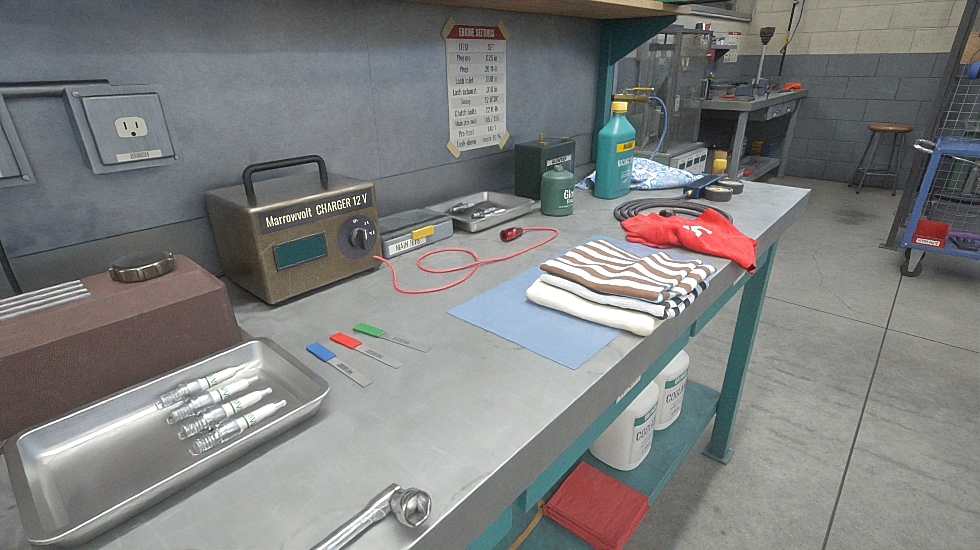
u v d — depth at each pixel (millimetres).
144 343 520
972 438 1677
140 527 372
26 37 577
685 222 927
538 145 1180
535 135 1357
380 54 932
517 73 1235
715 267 814
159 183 716
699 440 1686
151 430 465
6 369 442
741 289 2768
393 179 1041
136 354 517
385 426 471
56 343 465
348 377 545
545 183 1070
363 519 362
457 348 597
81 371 484
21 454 408
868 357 2132
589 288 668
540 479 596
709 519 1399
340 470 422
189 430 446
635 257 800
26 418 460
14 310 470
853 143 4879
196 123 731
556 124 1417
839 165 5012
